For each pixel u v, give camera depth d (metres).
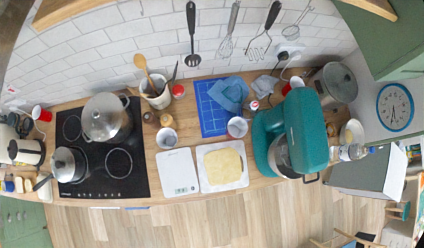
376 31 0.271
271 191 1.607
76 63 0.572
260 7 0.466
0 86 0.126
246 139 0.831
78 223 1.490
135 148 0.814
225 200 1.594
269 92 0.872
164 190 0.757
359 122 0.746
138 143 0.820
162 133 0.762
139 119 0.848
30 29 0.328
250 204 1.580
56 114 0.855
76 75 0.651
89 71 0.652
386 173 0.788
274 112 0.697
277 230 1.498
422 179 0.829
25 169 0.770
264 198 1.592
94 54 0.556
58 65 0.544
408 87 0.401
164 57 0.683
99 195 0.752
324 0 0.406
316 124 0.494
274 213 1.548
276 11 0.398
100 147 0.813
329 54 0.787
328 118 0.856
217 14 0.488
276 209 1.558
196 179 0.770
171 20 0.486
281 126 0.690
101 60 0.603
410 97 0.383
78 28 0.411
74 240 1.428
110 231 1.491
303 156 0.484
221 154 0.798
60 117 0.850
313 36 0.621
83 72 0.646
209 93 0.882
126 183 0.773
